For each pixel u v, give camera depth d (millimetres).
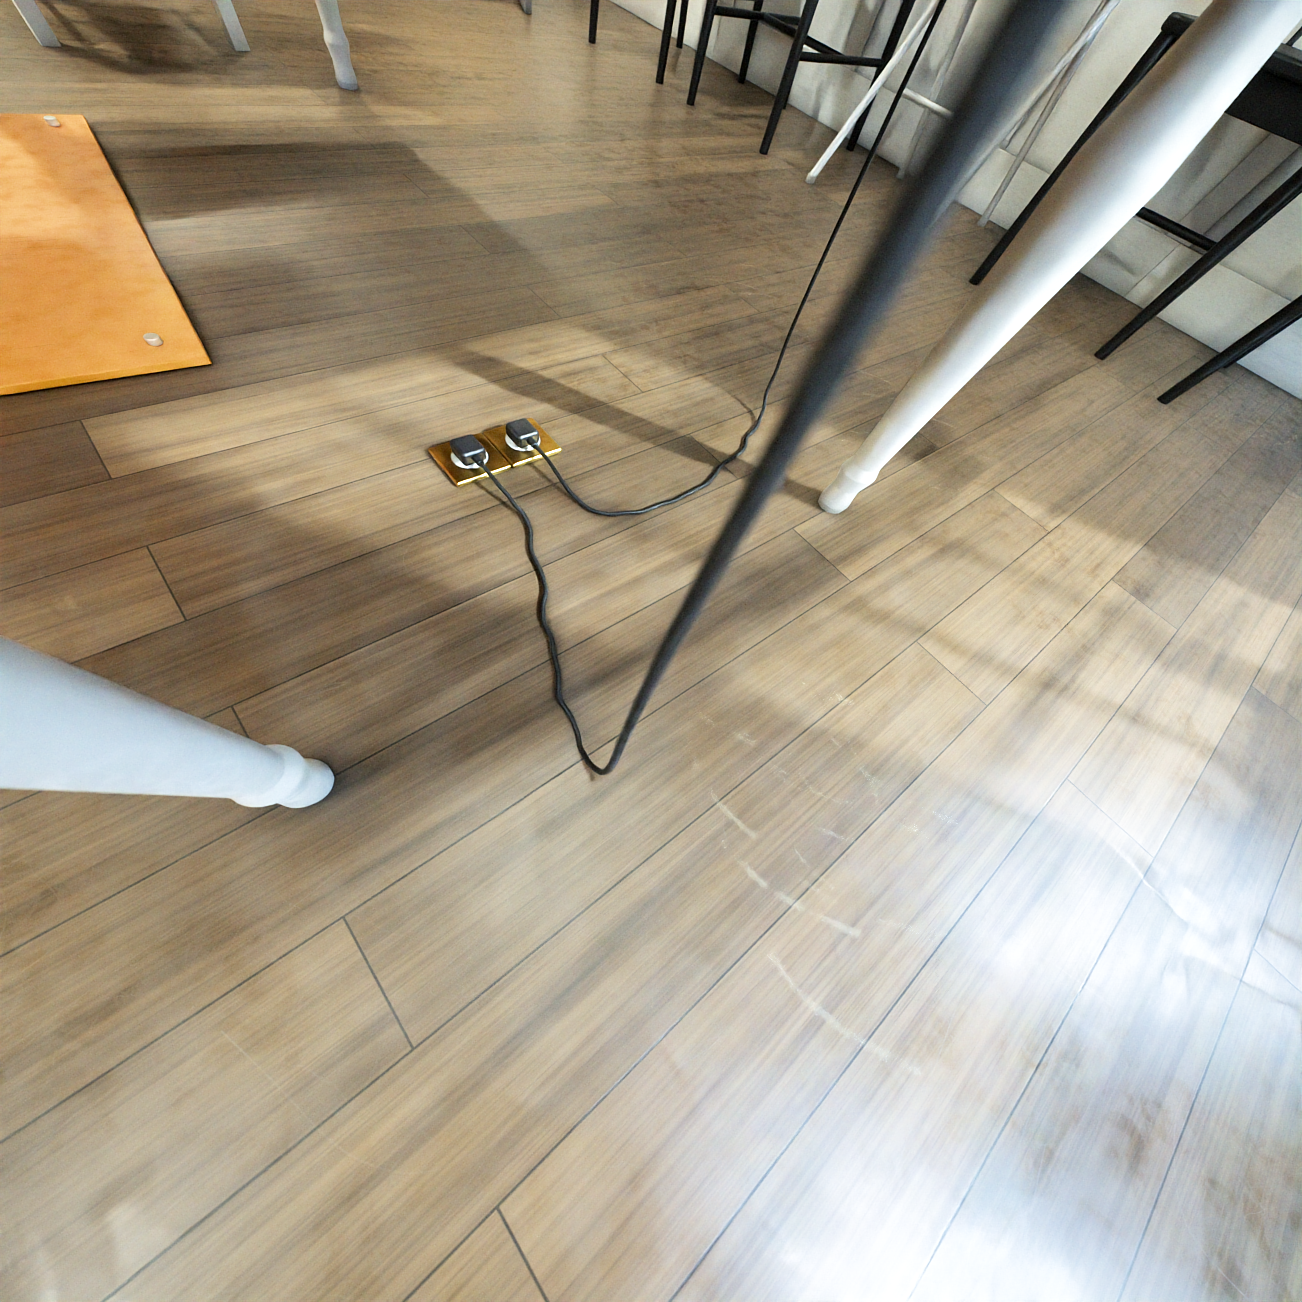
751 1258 337
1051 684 636
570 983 394
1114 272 1364
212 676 461
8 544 488
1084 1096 418
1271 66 796
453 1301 305
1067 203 372
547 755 479
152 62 1048
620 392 776
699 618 590
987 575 716
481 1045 366
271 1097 335
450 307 807
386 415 664
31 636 451
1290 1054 464
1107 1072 430
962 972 449
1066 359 1117
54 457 545
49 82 934
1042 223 389
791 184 1356
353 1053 352
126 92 967
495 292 851
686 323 910
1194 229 1225
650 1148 355
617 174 1185
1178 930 504
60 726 183
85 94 936
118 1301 284
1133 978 473
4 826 380
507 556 586
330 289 776
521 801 455
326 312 747
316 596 518
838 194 1382
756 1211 349
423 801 440
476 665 512
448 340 765
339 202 905
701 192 1220
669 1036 389
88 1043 332
